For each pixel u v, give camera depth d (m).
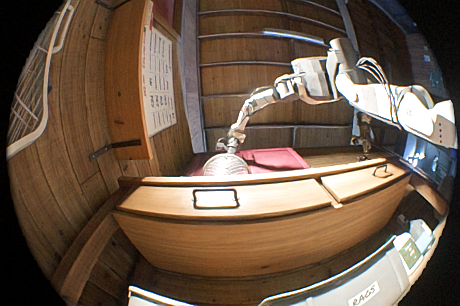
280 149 1.390
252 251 0.386
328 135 2.908
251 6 1.895
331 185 0.409
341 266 0.404
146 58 0.734
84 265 0.135
